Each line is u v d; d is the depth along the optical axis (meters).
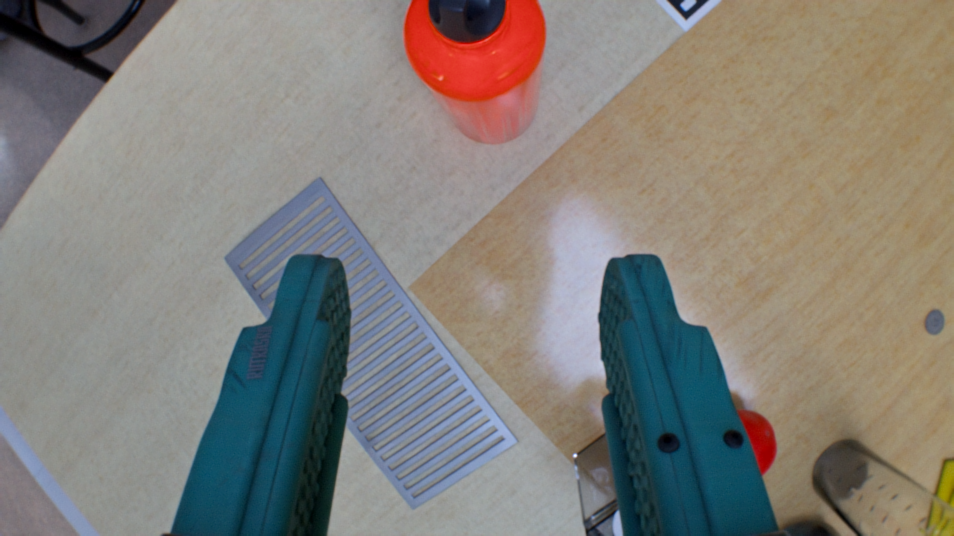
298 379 0.101
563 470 0.507
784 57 0.466
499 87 0.296
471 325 0.504
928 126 0.456
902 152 0.461
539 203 0.493
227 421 0.093
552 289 0.497
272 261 0.513
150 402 0.538
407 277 0.507
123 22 0.971
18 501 1.384
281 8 0.501
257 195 0.514
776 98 0.469
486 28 0.260
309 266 0.124
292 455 0.090
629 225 0.488
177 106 0.515
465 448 0.513
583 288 0.494
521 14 0.285
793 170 0.472
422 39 0.290
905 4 0.450
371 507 0.525
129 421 0.542
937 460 0.475
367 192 0.505
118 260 0.531
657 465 0.088
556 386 0.502
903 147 0.460
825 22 0.460
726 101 0.474
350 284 0.509
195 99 0.513
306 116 0.506
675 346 0.105
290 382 0.101
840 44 0.460
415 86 0.496
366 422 0.519
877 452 0.480
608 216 0.489
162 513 0.546
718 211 0.481
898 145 0.461
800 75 0.466
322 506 0.106
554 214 0.492
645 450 0.093
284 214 0.510
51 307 0.542
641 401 0.099
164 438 0.539
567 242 0.493
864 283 0.472
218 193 0.517
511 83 0.297
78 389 0.545
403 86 0.497
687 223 0.483
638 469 0.104
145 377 0.536
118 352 0.537
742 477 0.084
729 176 0.478
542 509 0.511
